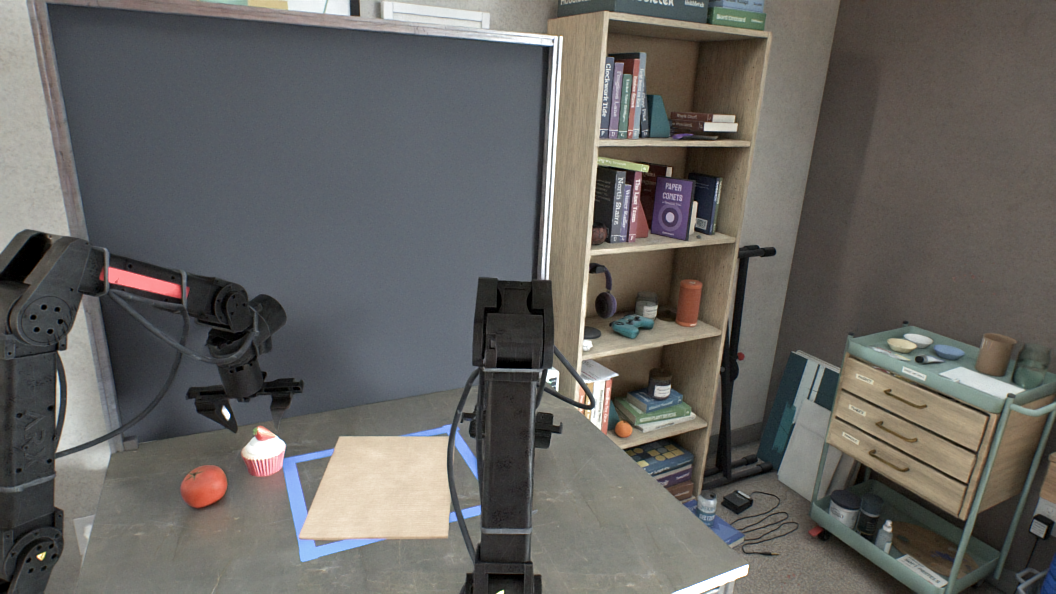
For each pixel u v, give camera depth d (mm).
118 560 844
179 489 995
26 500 657
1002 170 1952
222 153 1034
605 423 2062
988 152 1981
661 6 1658
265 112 1044
